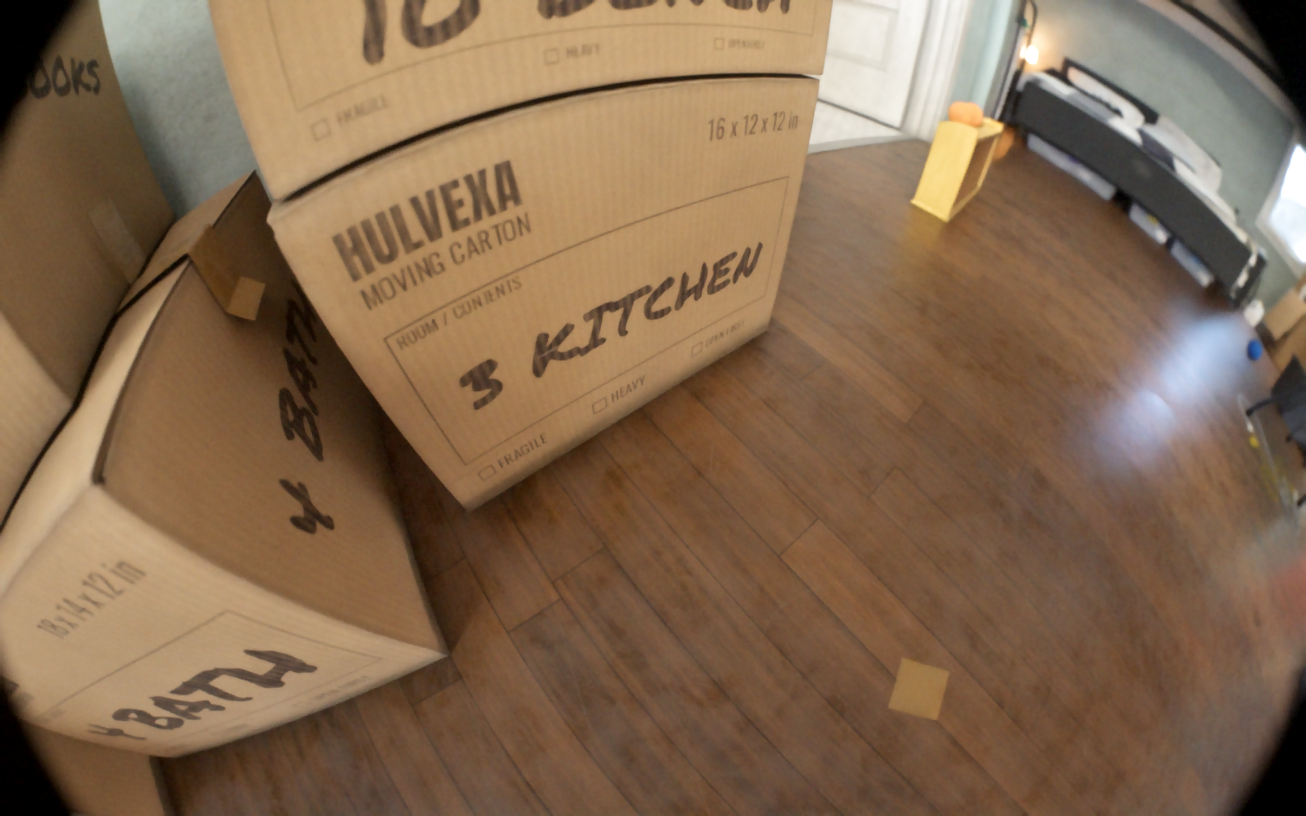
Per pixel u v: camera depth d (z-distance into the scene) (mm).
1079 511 349
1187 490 335
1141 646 224
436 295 217
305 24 82
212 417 128
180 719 121
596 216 254
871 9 1029
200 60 155
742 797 227
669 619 319
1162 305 731
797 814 214
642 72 197
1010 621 288
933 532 354
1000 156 1414
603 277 295
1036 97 1551
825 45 245
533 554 351
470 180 186
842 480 394
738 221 344
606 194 247
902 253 664
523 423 343
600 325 326
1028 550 330
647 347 383
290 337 251
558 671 290
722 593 331
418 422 266
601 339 338
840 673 284
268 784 176
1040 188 1193
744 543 358
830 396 458
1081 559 312
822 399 456
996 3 829
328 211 145
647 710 273
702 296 385
